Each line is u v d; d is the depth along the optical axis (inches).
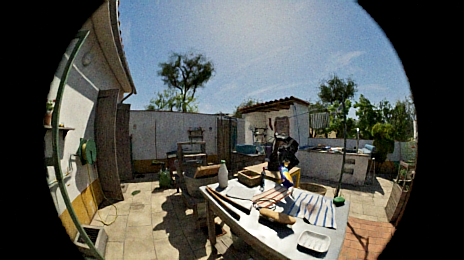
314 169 108.17
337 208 15.05
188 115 151.53
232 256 25.73
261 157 112.75
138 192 71.79
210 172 49.84
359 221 26.54
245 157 113.29
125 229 31.16
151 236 34.12
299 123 145.89
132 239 27.34
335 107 168.80
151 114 122.42
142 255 21.50
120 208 44.96
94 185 37.27
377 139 69.74
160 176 87.55
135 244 25.41
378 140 68.84
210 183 50.36
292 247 9.96
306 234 11.35
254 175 39.64
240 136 205.84
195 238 39.93
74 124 21.53
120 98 92.58
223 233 44.78
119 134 83.52
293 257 8.19
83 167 28.75
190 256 28.87
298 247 9.63
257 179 33.99
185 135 150.45
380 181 48.14
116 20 15.08
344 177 77.77
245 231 15.19
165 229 41.84
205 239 40.10
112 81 61.62
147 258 21.16
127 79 76.19
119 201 51.43
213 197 26.35
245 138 212.91
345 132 48.79
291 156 24.23
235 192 28.64
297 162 23.41
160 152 131.32
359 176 63.43
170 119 137.49
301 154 122.79
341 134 175.17
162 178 87.57
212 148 174.99
